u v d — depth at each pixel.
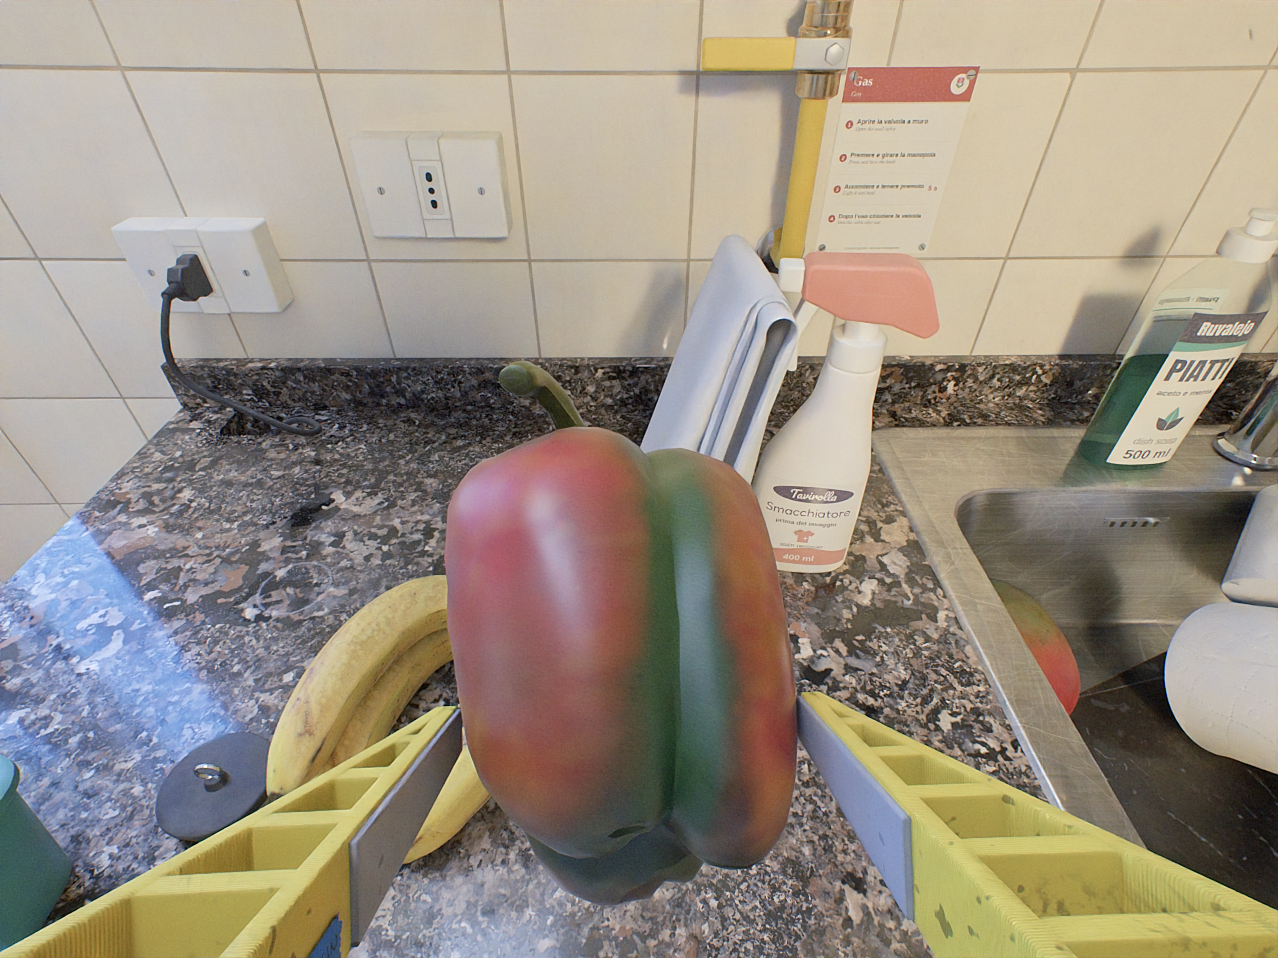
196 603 0.474
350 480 0.585
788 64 0.442
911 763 0.098
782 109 0.527
